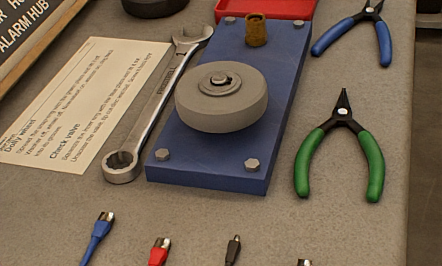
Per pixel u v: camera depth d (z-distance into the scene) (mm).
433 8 2377
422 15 2396
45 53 821
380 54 736
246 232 544
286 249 525
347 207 557
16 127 693
